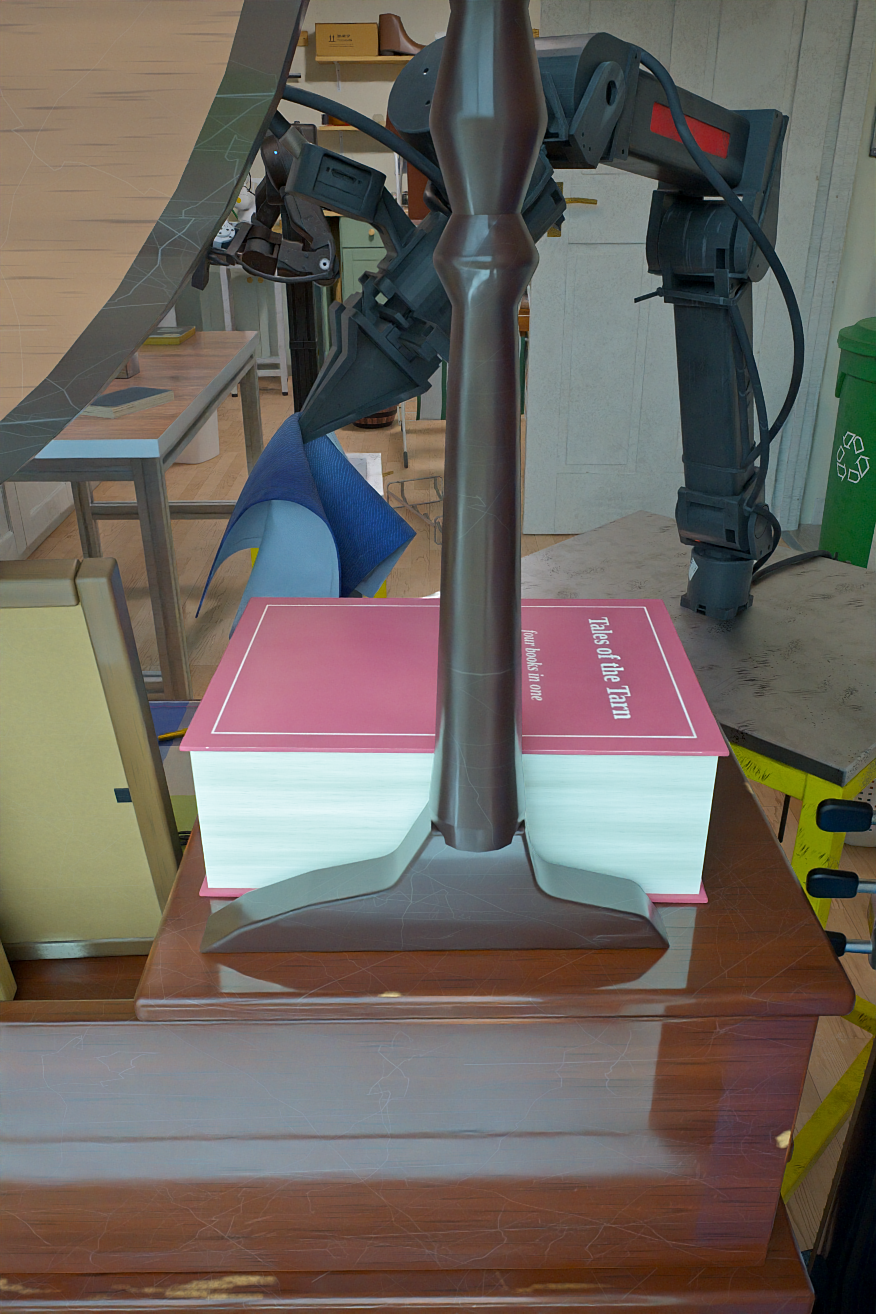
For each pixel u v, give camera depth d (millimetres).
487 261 258
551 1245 407
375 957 362
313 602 476
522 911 356
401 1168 386
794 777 798
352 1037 355
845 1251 620
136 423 1942
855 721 826
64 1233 402
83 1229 401
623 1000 346
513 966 358
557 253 3069
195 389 2214
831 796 778
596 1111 373
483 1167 386
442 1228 402
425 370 577
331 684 403
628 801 371
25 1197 393
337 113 509
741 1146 382
